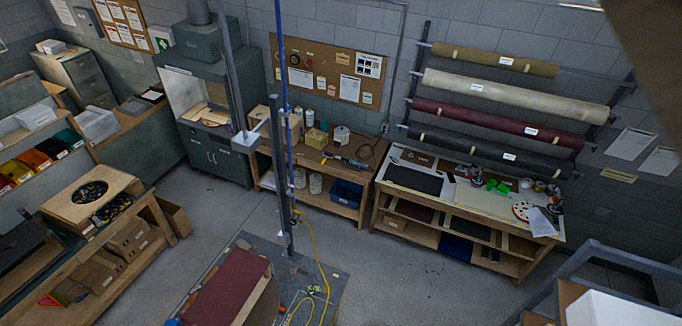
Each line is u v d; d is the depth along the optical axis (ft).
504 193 10.105
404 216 11.049
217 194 13.679
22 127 8.121
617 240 10.828
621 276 11.490
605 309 4.206
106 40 14.814
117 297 10.412
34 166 8.382
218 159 13.210
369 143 11.737
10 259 7.081
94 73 15.936
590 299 4.343
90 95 16.076
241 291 6.745
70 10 14.491
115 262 10.124
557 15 7.654
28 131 8.014
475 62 8.414
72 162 9.594
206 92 13.175
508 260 11.216
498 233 10.603
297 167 14.250
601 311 4.185
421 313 10.336
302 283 7.951
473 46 8.811
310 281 7.994
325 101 12.018
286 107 5.237
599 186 9.893
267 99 12.977
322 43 10.511
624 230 10.494
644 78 1.484
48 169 9.044
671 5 1.809
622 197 9.824
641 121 8.349
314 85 11.666
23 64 15.040
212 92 13.025
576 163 9.726
